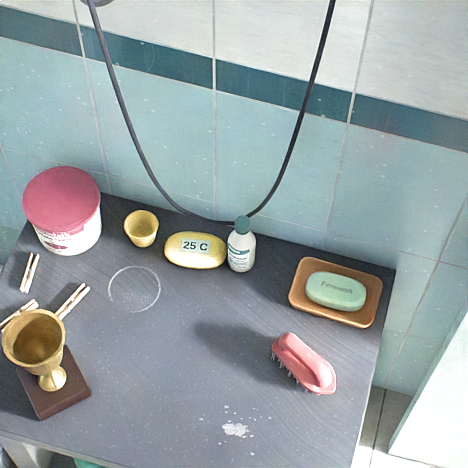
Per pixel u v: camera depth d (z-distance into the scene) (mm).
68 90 1343
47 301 1454
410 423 1708
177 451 1336
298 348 1363
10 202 1705
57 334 1256
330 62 1138
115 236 1528
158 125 1358
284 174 1378
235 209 1505
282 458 1340
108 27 1196
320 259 1529
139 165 1469
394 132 1221
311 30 1098
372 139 1247
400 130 1214
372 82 1148
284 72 1178
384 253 1496
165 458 1329
